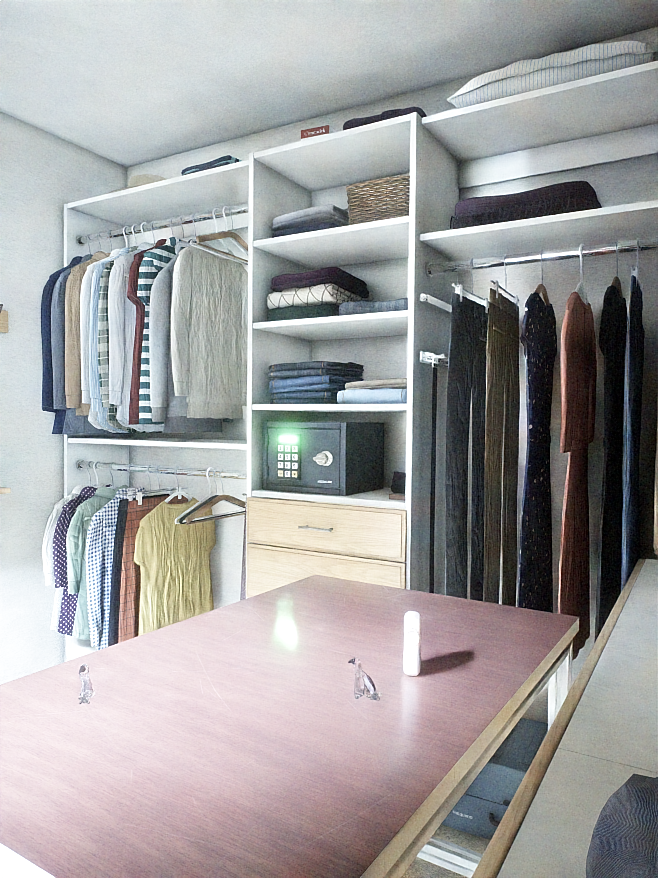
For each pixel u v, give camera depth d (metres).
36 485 2.800
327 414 2.643
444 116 1.980
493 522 1.855
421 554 2.100
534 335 1.802
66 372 2.626
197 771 0.758
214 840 0.634
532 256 1.906
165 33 2.078
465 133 2.082
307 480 2.266
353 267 2.569
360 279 2.410
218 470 2.529
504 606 1.453
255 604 1.448
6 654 2.698
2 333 2.649
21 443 2.734
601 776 0.575
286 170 2.405
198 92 2.451
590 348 1.955
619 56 1.755
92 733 0.847
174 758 0.786
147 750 0.805
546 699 2.227
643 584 1.267
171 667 1.075
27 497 2.764
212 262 2.489
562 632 1.276
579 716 0.693
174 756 0.791
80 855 0.610
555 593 2.204
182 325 2.355
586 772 0.582
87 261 2.700
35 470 2.794
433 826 0.753
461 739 0.841
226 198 2.715
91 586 2.611
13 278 2.685
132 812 0.678
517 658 1.132
